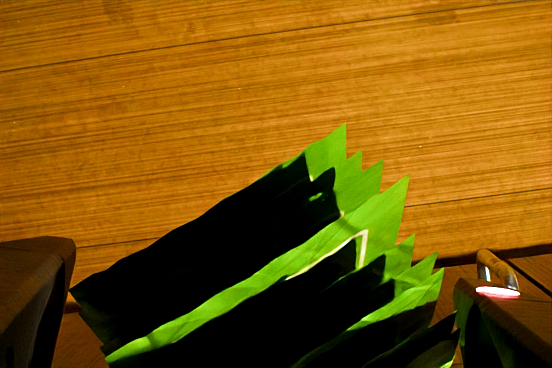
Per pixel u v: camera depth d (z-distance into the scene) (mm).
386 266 130
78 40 1146
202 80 1142
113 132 1150
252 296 124
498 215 1135
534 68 1125
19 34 1149
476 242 1137
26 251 127
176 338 122
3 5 1148
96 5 1144
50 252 129
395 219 132
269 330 126
